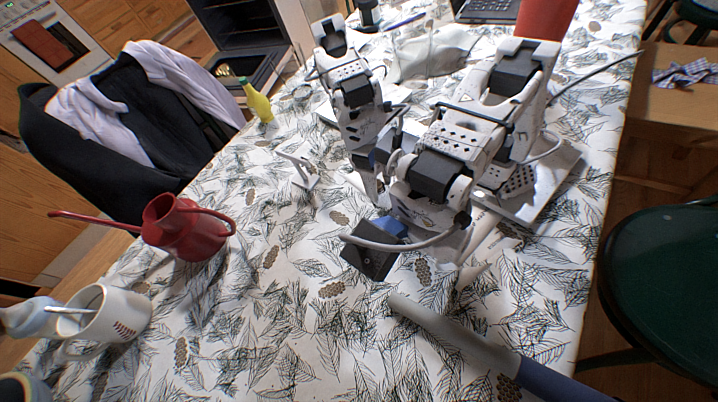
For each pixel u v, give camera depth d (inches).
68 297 60.92
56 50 100.81
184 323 18.55
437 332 14.05
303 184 22.49
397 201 9.55
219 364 16.56
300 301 17.51
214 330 17.78
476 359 13.75
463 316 14.91
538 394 11.89
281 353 16.08
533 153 18.44
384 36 32.58
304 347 15.98
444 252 10.02
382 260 8.88
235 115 48.38
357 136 13.63
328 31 15.69
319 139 25.41
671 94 32.70
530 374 12.02
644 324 21.77
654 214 25.93
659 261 23.85
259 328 17.19
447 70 26.33
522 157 12.93
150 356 17.85
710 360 19.88
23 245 56.99
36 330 17.98
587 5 26.83
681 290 22.43
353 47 14.80
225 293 19.06
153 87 36.75
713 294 21.84
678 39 60.06
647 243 24.78
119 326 17.38
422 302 15.79
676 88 32.98
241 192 24.03
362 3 32.01
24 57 96.87
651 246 24.59
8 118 97.78
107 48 114.96
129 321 17.87
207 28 85.30
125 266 22.34
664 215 25.68
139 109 37.17
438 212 8.53
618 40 23.09
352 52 14.47
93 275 62.72
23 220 55.97
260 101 26.57
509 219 17.19
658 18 48.00
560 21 18.07
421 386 13.69
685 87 32.77
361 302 16.59
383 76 28.30
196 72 41.54
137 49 34.10
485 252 16.47
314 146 25.05
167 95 38.30
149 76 35.59
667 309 21.98
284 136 26.83
